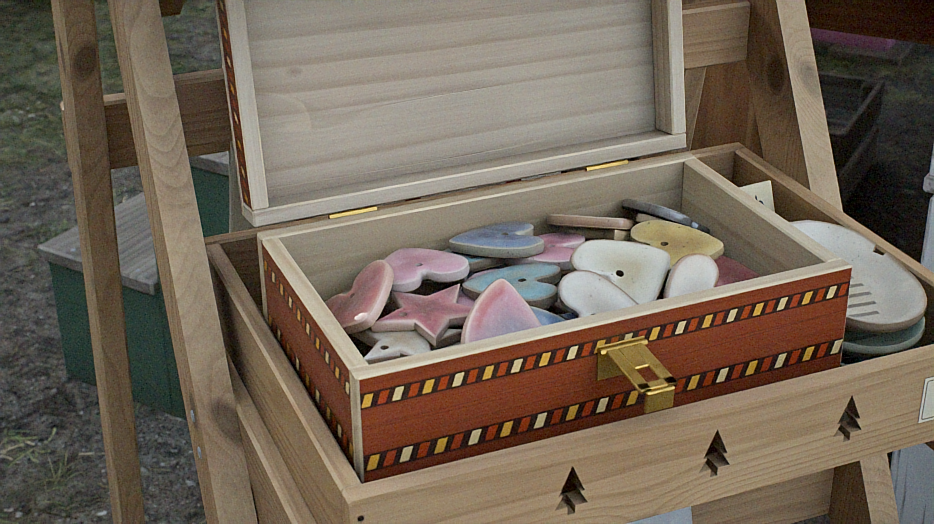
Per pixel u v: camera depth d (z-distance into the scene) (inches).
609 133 33.20
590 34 32.38
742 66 45.06
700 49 36.63
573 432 26.22
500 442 26.46
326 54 30.14
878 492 35.98
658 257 28.75
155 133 30.56
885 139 105.18
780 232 29.63
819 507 37.29
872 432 28.70
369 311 27.14
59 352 79.48
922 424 29.16
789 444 27.94
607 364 26.66
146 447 71.39
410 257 29.72
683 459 27.02
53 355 79.20
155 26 30.65
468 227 31.18
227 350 32.56
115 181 99.59
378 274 28.03
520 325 26.94
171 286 30.91
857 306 31.05
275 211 29.74
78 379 76.80
